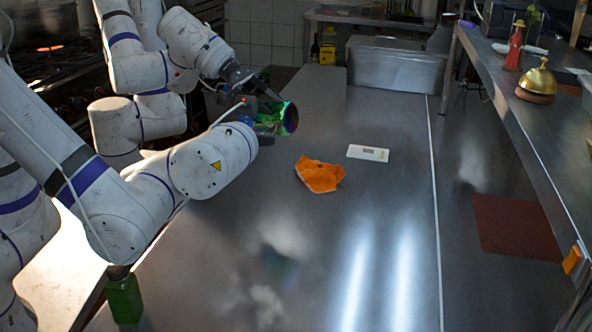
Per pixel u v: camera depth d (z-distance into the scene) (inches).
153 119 59.20
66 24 94.75
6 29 98.36
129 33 43.51
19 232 34.93
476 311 34.28
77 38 99.65
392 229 44.27
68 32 95.93
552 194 21.02
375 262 39.68
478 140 64.88
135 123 57.98
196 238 41.84
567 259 17.24
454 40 66.87
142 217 25.44
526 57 47.30
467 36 55.67
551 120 29.45
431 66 79.80
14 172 33.44
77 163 24.02
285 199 48.59
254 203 47.66
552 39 60.50
